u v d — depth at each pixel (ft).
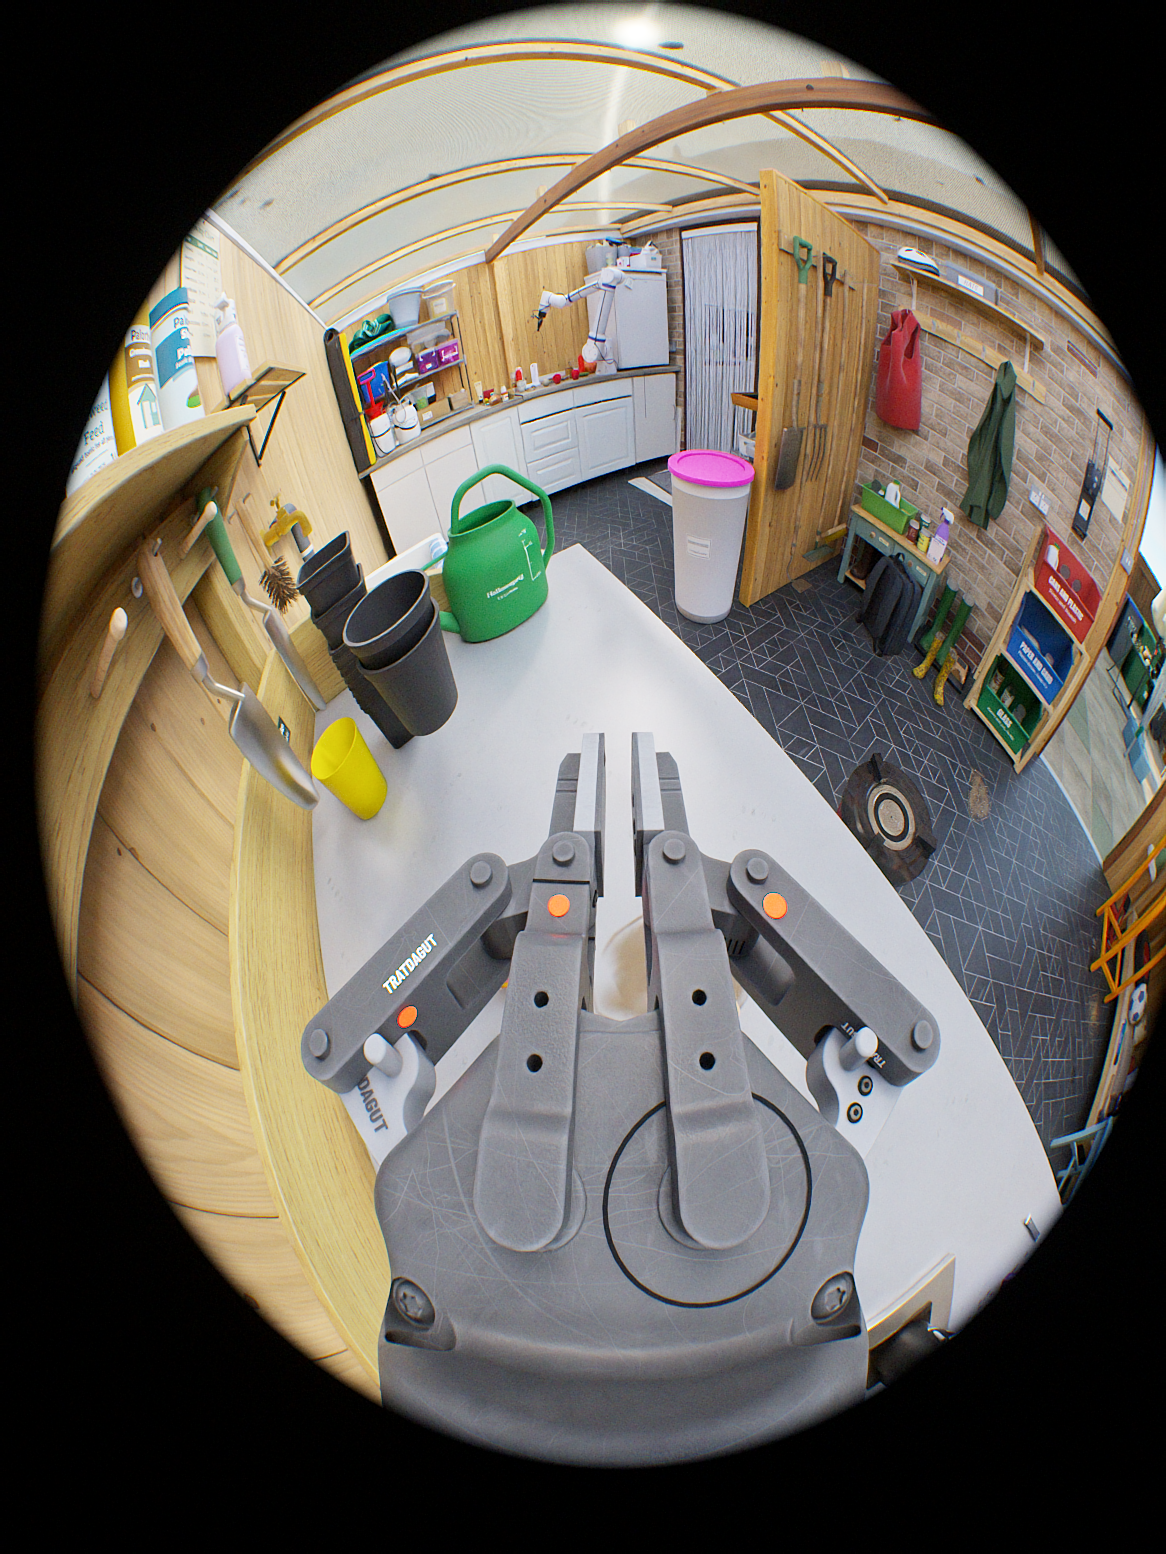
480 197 2.895
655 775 0.326
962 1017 0.674
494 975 0.251
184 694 0.698
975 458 3.600
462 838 1.232
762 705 5.489
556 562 2.164
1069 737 4.186
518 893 0.253
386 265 3.803
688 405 10.144
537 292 7.441
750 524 5.802
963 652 5.639
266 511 1.684
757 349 6.959
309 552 2.348
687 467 5.124
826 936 0.200
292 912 0.903
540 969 0.180
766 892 0.230
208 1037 0.362
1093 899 2.157
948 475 4.435
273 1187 0.222
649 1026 0.177
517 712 1.528
